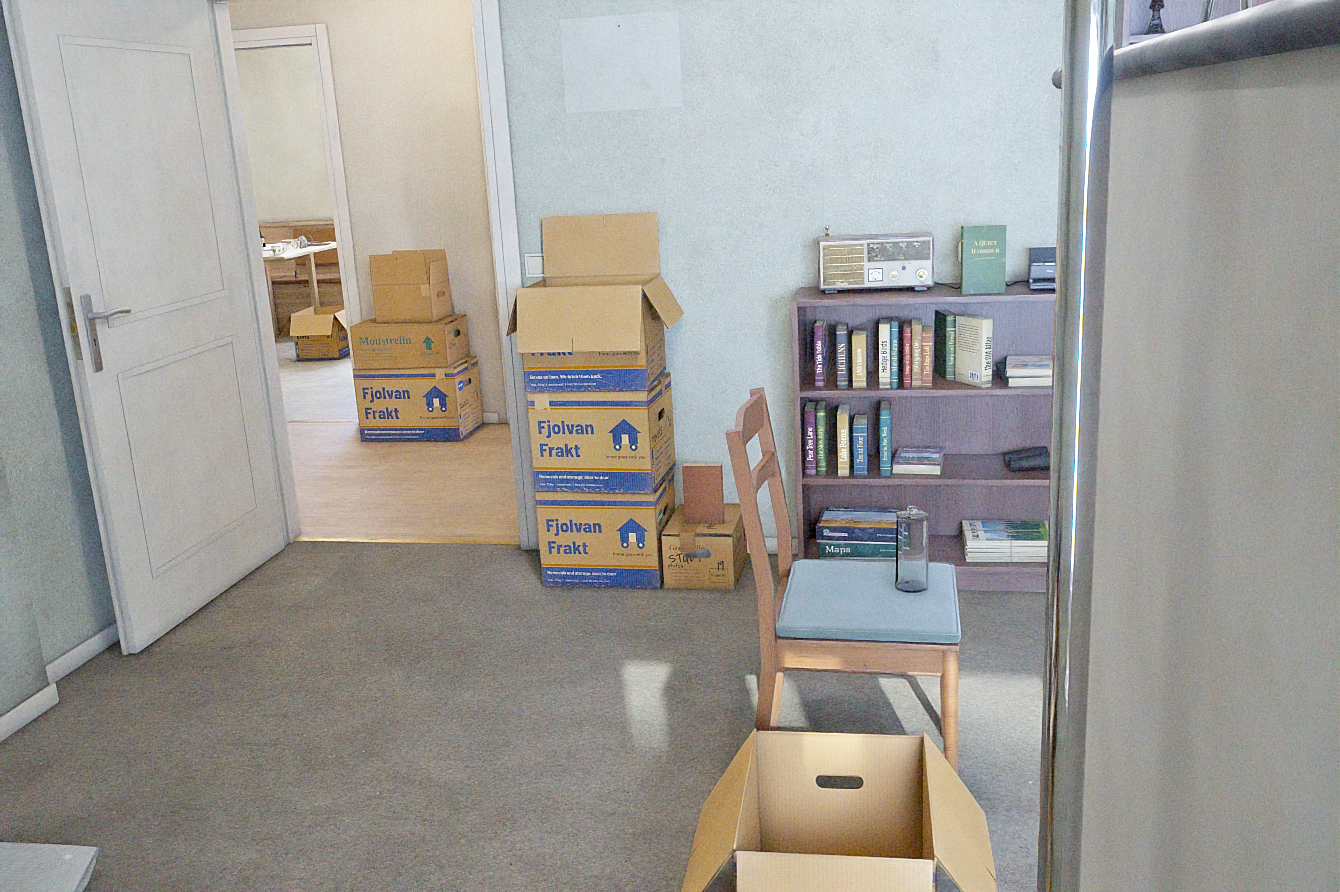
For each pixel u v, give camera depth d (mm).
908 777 2330
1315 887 322
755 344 4087
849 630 2500
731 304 4067
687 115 3930
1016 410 3942
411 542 4594
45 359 3514
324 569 4358
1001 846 2498
